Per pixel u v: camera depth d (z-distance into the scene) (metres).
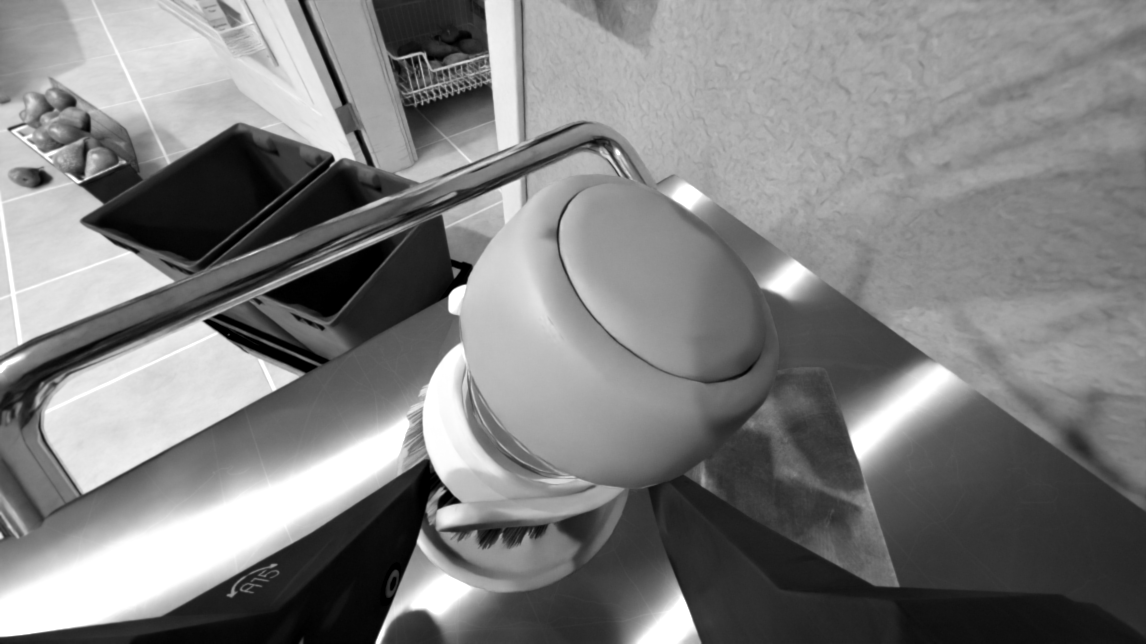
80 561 0.150
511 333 0.057
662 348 0.054
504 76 0.519
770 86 0.287
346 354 0.203
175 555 0.152
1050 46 0.185
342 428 0.183
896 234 0.272
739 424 0.060
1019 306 0.241
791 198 0.317
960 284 0.259
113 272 1.209
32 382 0.164
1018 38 0.191
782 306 0.241
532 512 0.086
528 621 0.149
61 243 1.254
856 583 0.065
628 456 0.058
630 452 0.057
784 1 0.255
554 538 0.146
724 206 0.371
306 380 0.194
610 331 0.053
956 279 0.259
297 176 0.932
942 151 0.232
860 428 0.201
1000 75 0.201
